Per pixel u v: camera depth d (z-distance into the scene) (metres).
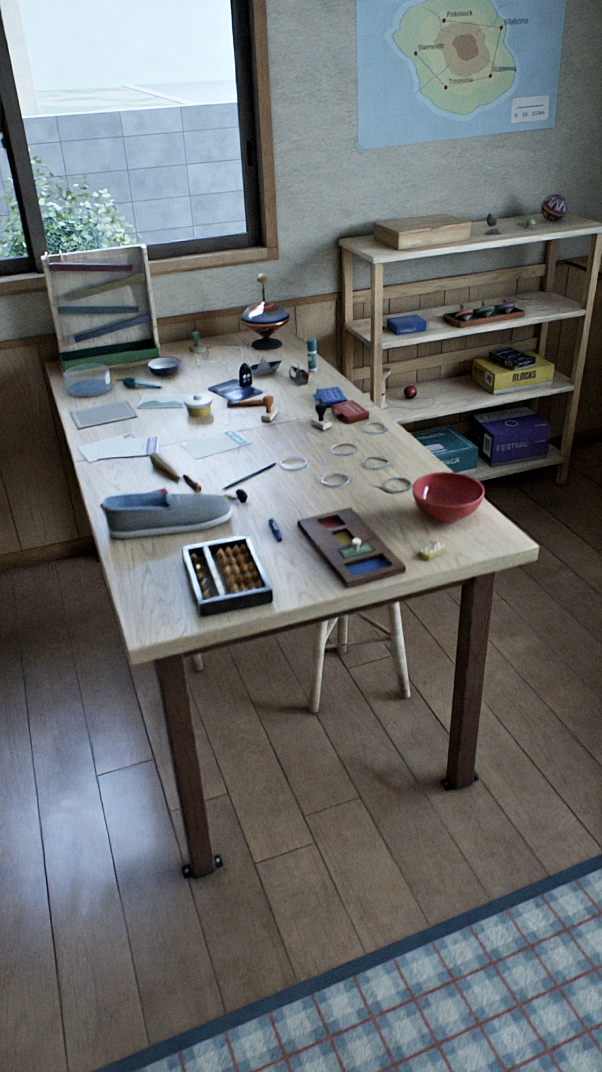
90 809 2.057
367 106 2.626
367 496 1.837
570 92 2.839
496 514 1.749
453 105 2.719
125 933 1.771
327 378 2.448
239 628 1.476
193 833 1.798
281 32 2.437
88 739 2.260
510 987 1.635
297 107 2.555
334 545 1.643
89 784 2.125
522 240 2.726
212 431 2.162
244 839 1.963
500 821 1.977
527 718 2.261
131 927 1.783
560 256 3.149
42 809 2.063
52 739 2.265
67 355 2.606
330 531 1.689
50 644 2.616
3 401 2.685
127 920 1.797
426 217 2.777
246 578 1.542
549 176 2.968
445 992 1.632
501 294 3.138
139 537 1.728
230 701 2.364
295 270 2.812
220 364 2.584
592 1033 1.556
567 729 2.220
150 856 1.933
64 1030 1.605
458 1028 1.573
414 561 1.611
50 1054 1.568
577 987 1.630
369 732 2.240
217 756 2.189
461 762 2.008
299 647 2.555
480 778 2.091
